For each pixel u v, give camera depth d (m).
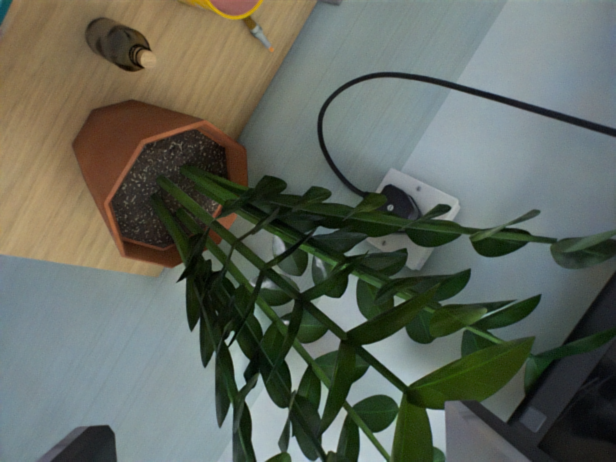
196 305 0.341
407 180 0.434
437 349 0.407
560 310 0.360
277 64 0.602
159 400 0.590
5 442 0.775
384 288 0.262
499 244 0.276
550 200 0.383
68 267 0.795
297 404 0.275
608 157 0.367
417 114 0.475
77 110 0.442
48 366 0.757
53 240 0.495
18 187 0.439
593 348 0.282
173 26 0.469
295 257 0.397
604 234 0.202
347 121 0.524
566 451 0.279
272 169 0.573
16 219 0.453
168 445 0.563
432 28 0.489
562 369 0.290
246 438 0.216
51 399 0.729
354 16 0.556
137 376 0.625
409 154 0.469
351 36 0.552
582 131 0.382
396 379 0.169
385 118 0.496
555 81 0.404
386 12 0.530
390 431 0.413
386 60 0.514
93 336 0.705
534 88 0.413
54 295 0.800
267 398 0.497
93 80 0.438
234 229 0.586
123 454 0.604
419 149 0.464
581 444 0.276
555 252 0.246
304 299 0.221
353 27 0.553
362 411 0.335
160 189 0.410
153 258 0.425
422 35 0.494
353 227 0.343
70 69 0.418
